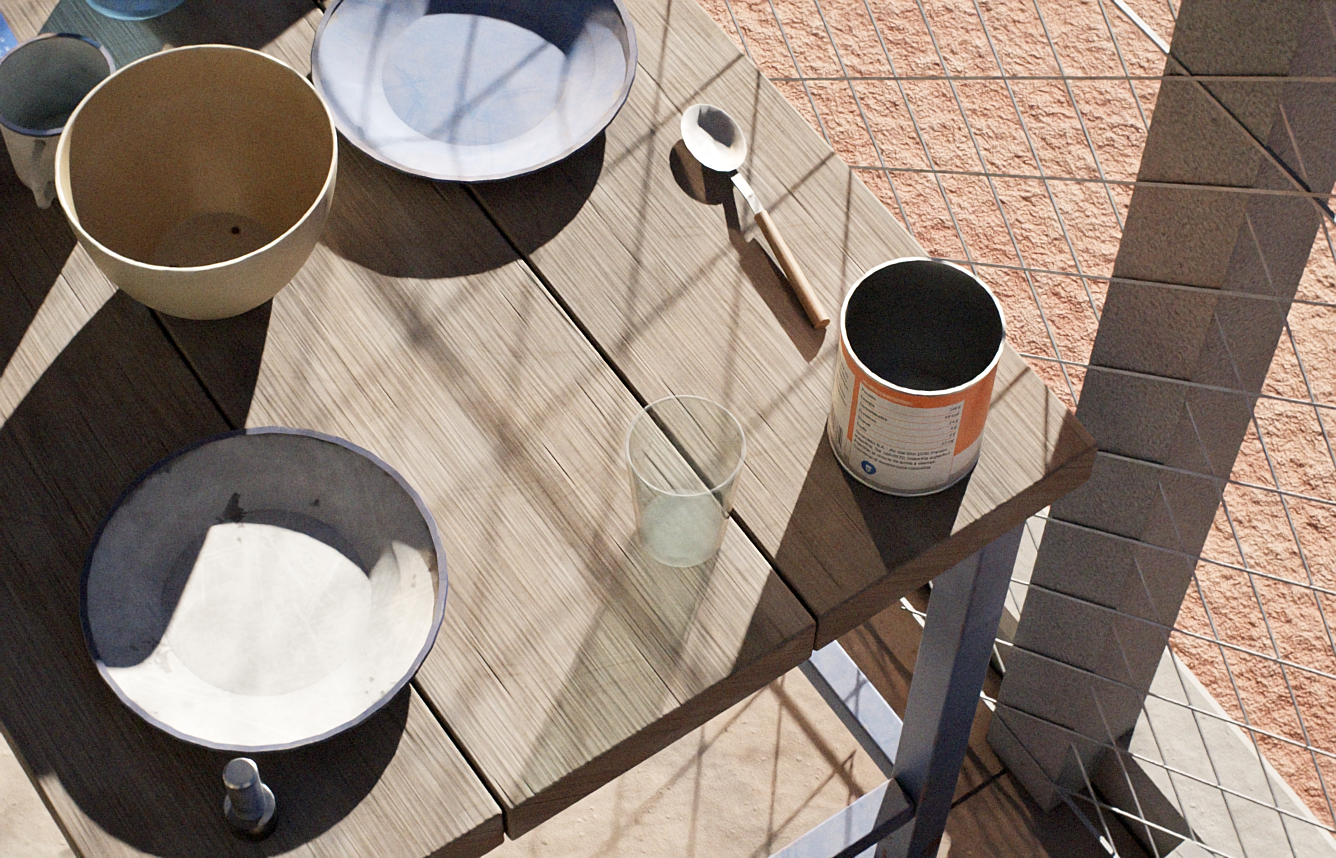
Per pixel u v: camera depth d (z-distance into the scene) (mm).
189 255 1748
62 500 1650
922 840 2222
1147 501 1911
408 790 1548
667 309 1736
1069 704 2203
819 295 1744
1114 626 2063
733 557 1637
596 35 1843
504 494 1658
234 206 1766
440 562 1602
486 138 1807
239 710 1562
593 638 1605
